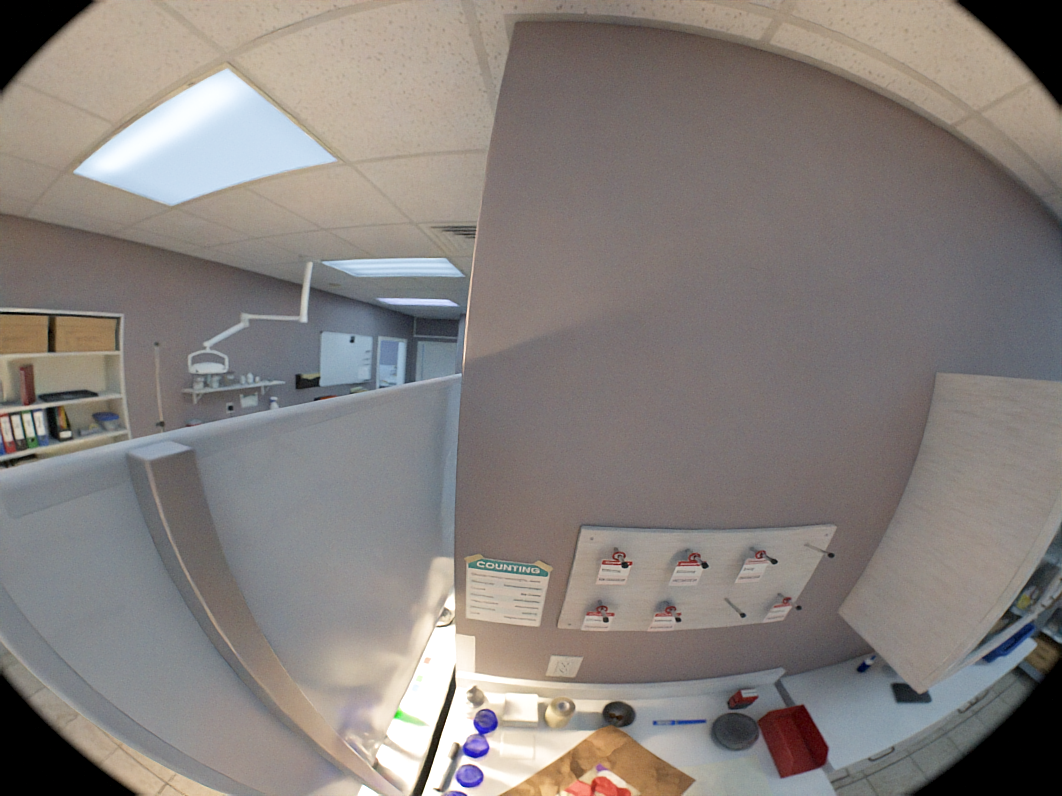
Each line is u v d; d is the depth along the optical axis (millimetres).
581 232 403
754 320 395
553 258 411
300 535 193
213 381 2109
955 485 288
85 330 974
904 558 340
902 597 303
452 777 269
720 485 429
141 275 1411
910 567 318
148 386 1608
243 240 1609
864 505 407
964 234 310
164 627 75
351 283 3118
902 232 339
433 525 510
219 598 98
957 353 350
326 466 228
